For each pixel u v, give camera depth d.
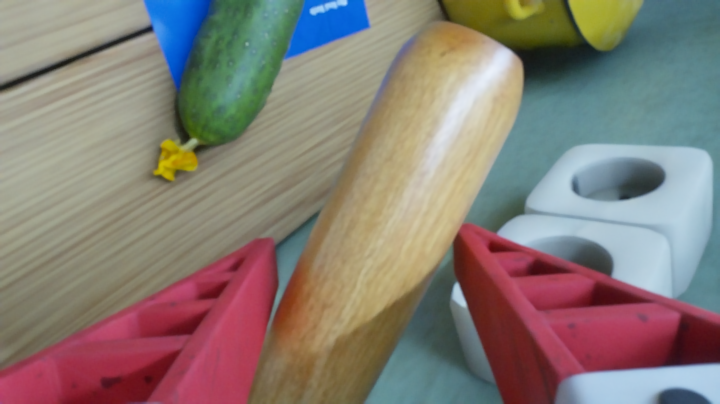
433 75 0.091
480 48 0.091
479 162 0.095
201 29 0.284
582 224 0.225
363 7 0.399
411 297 0.099
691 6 0.542
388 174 0.093
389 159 0.093
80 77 0.262
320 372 0.097
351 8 0.390
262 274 0.103
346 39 0.390
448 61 0.091
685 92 0.386
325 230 0.099
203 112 0.277
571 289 0.079
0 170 0.242
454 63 0.091
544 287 0.079
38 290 0.258
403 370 0.238
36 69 0.249
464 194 0.096
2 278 0.247
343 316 0.096
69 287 0.268
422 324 0.260
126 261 0.288
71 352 0.068
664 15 0.543
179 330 0.081
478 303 0.093
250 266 0.098
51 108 0.254
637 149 0.263
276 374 0.100
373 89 0.417
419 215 0.093
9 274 0.249
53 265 0.262
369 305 0.095
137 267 0.293
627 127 0.367
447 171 0.093
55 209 0.260
